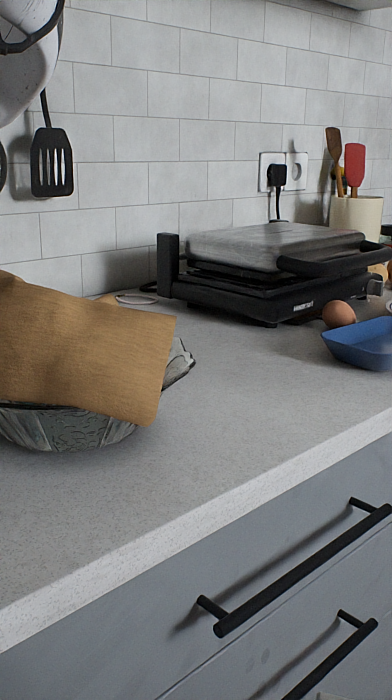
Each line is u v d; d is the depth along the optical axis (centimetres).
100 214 107.8
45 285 103.5
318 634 70.4
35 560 40.9
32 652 41.3
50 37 36.6
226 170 126.3
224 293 95.3
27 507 46.7
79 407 46.6
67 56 96.7
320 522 64.5
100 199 107.1
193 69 114.4
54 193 95.5
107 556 41.5
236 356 80.5
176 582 50.2
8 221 96.4
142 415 46.3
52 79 95.9
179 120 114.9
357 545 72.0
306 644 68.9
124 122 106.8
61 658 43.3
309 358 80.2
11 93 42.5
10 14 32.5
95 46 99.6
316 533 64.5
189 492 49.1
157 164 113.8
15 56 40.7
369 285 105.8
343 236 103.4
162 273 103.5
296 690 61.6
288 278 97.2
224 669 58.3
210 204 125.4
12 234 97.3
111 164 106.9
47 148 92.7
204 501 47.9
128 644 47.9
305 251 95.5
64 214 102.9
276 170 132.5
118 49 102.6
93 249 108.5
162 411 63.7
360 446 62.9
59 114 98.1
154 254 118.3
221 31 116.9
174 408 64.5
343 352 77.3
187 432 59.2
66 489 49.2
